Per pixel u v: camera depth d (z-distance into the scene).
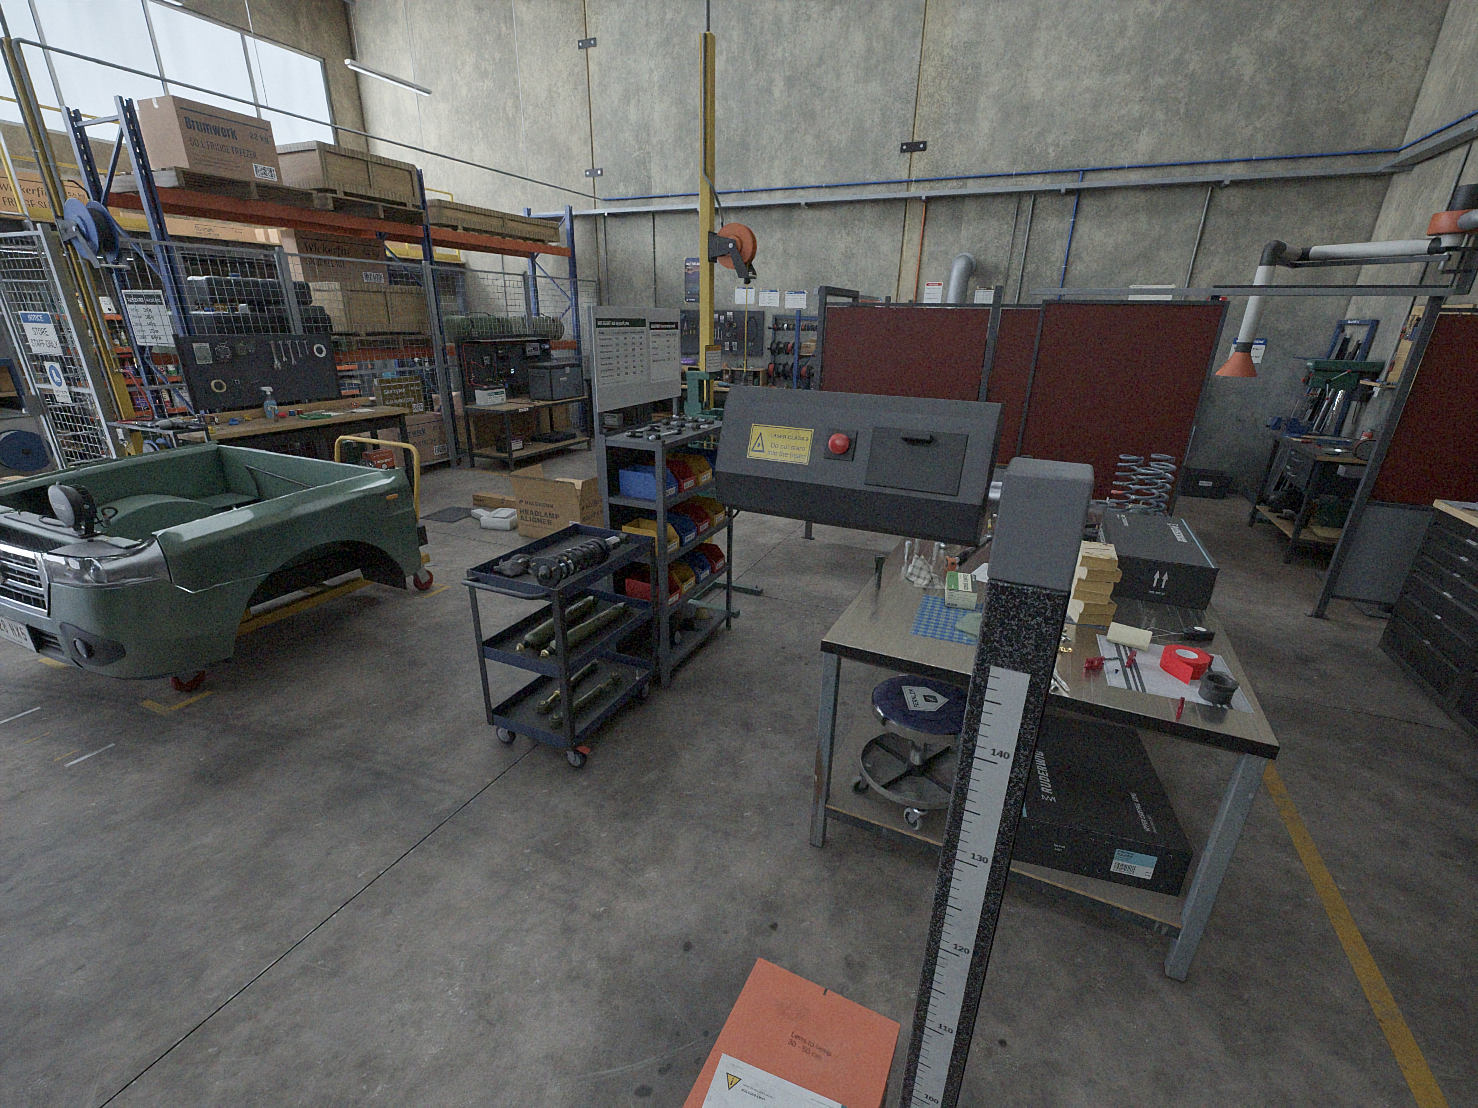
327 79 10.275
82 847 2.331
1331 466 5.049
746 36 8.075
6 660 3.541
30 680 3.357
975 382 4.772
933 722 2.071
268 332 5.963
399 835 2.410
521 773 2.746
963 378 4.797
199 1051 1.700
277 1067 1.667
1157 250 7.087
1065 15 6.782
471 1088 1.630
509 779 2.710
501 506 6.388
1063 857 2.028
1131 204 7.053
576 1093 1.624
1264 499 6.023
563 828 2.457
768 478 0.491
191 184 5.793
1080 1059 1.719
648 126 8.928
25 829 2.407
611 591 3.313
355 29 10.346
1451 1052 1.752
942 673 1.945
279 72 9.695
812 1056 1.077
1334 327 6.695
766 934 2.051
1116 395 4.390
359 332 6.786
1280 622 4.274
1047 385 4.540
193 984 1.868
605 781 2.708
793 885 2.229
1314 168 6.384
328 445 6.693
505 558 2.778
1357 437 5.953
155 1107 1.580
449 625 4.026
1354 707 3.333
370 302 6.861
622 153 9.199
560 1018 1.795
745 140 8.469
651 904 2.147
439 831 2.432
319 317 6.359
